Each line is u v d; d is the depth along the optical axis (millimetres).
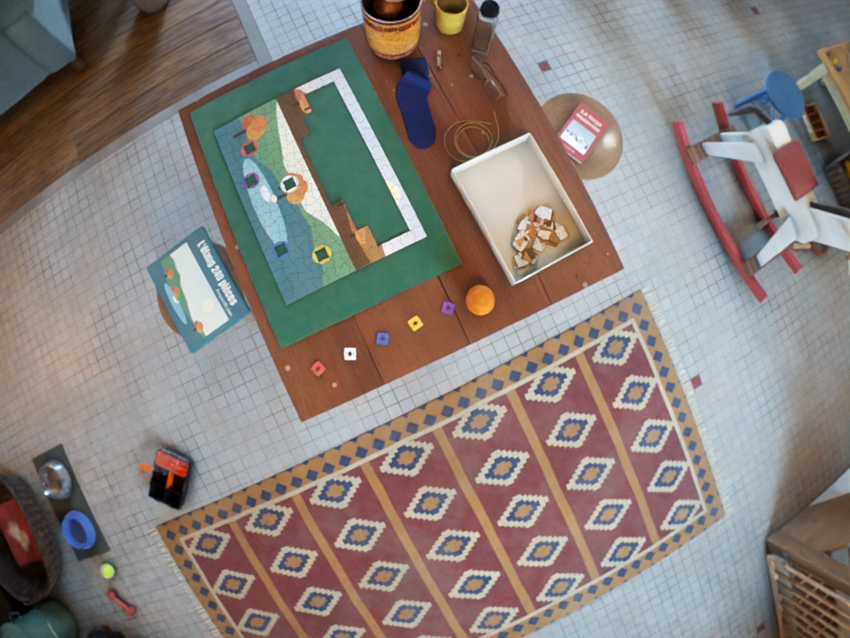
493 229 1134
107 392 1837
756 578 1797
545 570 1803
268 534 1809
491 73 1128
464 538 1810
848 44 1443
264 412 1835
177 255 1383
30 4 1366
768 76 1625
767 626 1783
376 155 1140
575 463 1822
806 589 1473
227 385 1840
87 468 1823
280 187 1137
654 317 1848
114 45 1907
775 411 1832
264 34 1903
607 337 1842
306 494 1817
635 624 1793
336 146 1144
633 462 1821
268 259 1130
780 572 1681
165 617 1794
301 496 1817
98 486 1820
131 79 1897
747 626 1785
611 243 1137
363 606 1796
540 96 1889
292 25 1904
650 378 1835
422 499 1817
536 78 1892
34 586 1732
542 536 1809
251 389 1839
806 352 1843
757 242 1864
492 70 1132
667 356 1839
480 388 1834
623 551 1804
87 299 1854
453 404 1832
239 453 1828
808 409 1832
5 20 1327
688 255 1861
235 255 1136
